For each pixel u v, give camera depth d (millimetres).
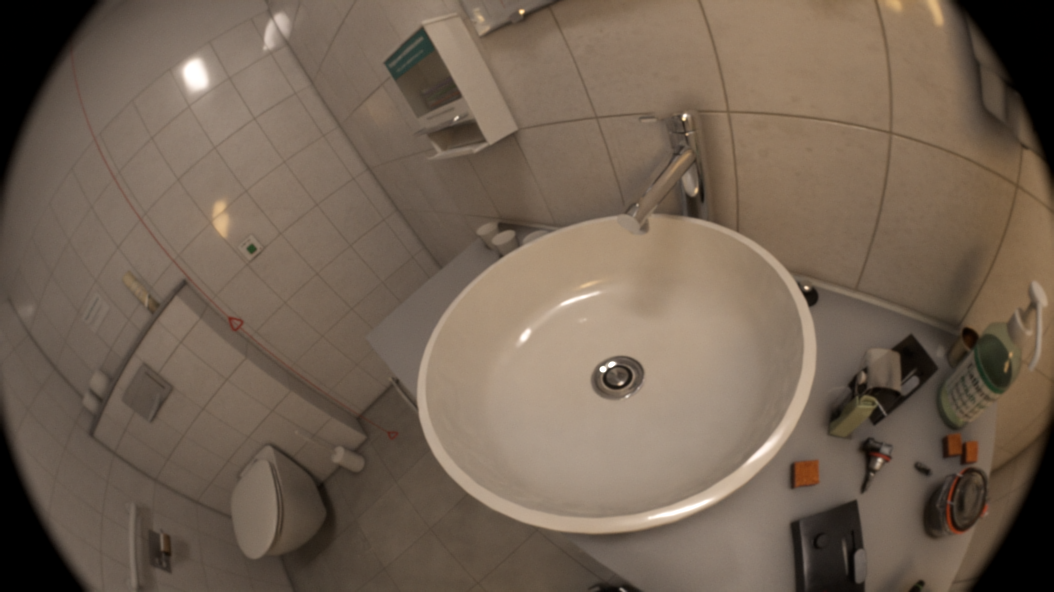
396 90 677
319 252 1231
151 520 449
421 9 407
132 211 584
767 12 162
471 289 430
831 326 314
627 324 434
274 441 1098
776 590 148
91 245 451
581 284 493
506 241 720
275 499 774
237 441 969
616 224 427
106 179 434
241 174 893
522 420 383
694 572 203
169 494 667
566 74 395
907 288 238
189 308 764
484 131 513
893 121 144
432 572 846
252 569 745
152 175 608
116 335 611
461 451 286
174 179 691
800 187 295
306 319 1269
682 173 318
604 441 328
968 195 101
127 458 537
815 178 271
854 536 131
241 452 985
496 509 206
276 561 928
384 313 1532
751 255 296
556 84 422
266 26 662
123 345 643
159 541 403
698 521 242
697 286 403
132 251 627
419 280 1610
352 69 703
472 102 477
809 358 189
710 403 307
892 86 118
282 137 953
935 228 164
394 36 506
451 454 262
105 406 479
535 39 368
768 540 193
